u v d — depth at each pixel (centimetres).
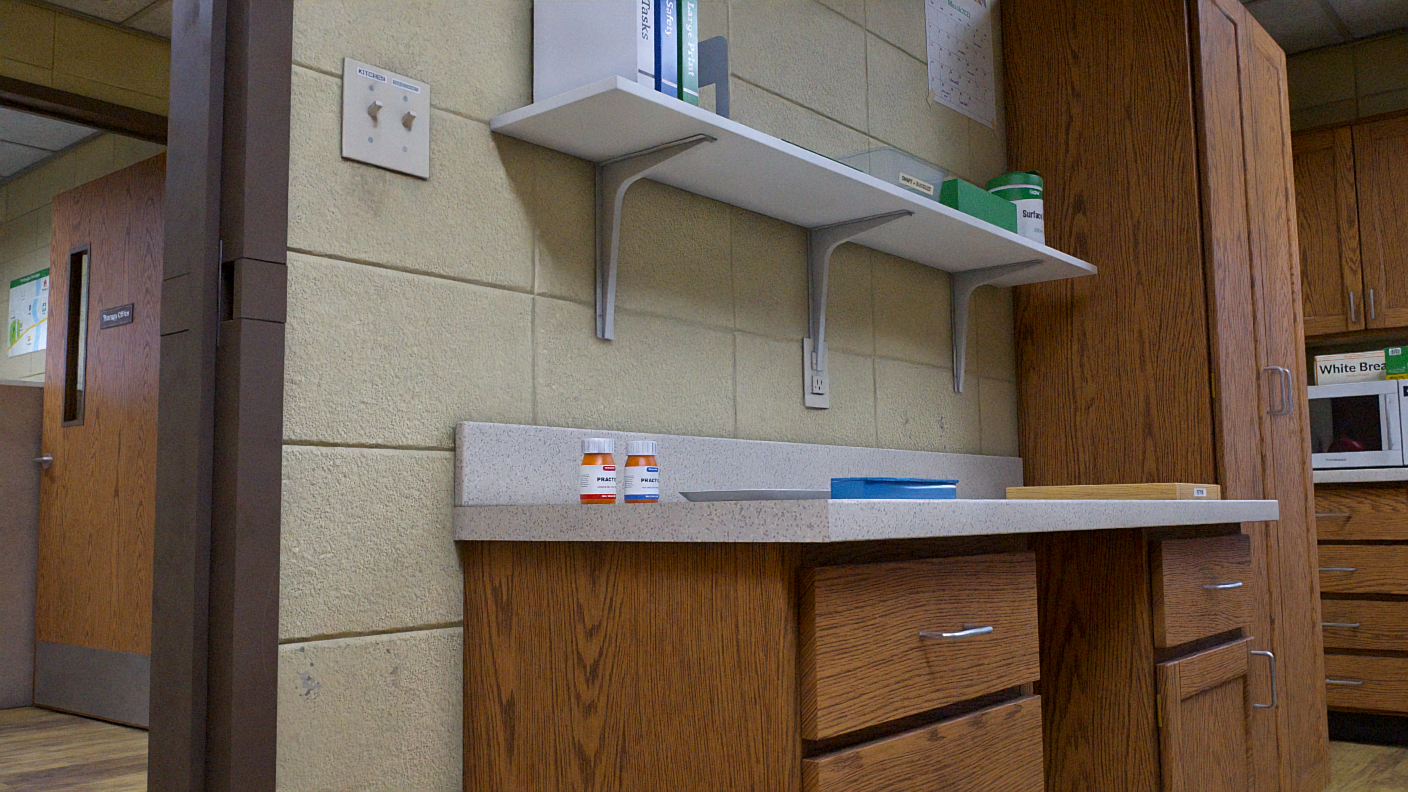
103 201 466.4
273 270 120.3
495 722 132.1
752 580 110.4
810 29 203.5
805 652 108.9
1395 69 423.9
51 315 488.3
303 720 120.5
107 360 454.7
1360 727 371.9
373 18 133.5
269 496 118.2
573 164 156.6
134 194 450.7
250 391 117.4
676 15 145.0
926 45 236.0
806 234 197.9
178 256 126.7
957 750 127.0
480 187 143.9
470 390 140.4
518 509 129.8
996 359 249.8
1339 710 369.5
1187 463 231.5
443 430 136.9
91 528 453.3
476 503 137.4
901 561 120.9
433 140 138.9
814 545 112.8
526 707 129.0
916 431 221.4
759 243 187.4
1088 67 250.1
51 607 469.9
